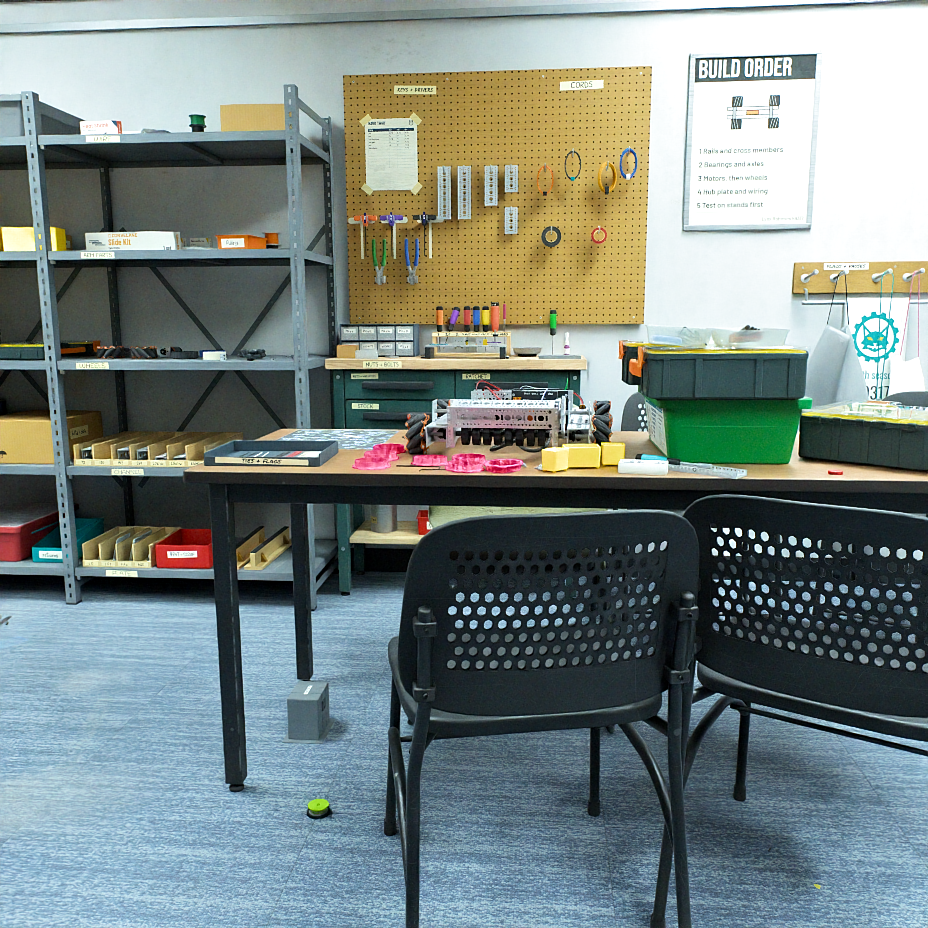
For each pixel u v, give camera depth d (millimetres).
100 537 3295
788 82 3114
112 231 3416
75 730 2217
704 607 1379
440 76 3203
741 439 1800
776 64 3108
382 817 1825
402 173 3273
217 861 1681
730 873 1639
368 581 3445
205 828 1790
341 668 2596
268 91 3292
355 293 3368
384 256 3297
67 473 3103
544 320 3319
